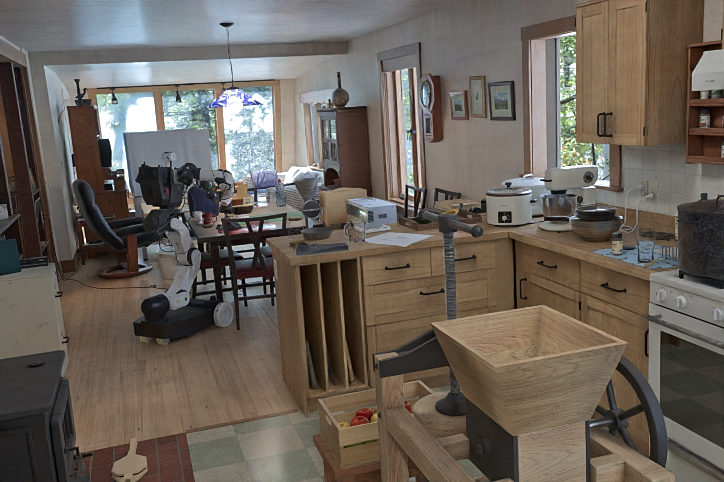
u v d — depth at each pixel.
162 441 3.852
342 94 8.540
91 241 8.740
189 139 8.625
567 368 1.539
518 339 1.838
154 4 5.009
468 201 5.958
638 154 4.003
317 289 3.974
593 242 3.749
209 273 7.779
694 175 3.628
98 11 5.190
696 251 2.829
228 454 3.655
